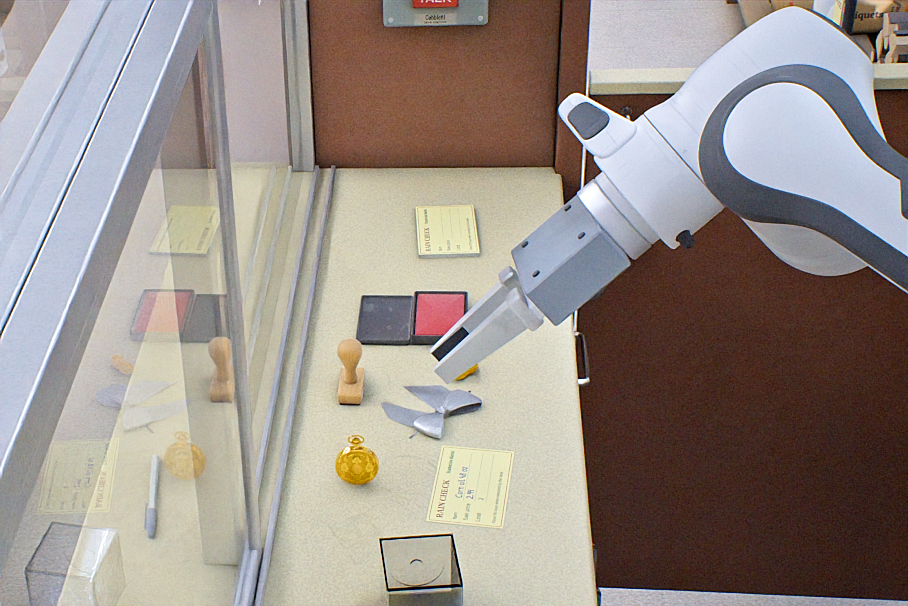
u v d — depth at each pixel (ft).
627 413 8.750
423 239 7.521
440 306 6.972
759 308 8.296
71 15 18.733
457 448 6.191
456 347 3.896
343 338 6.898
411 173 8.128
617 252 3.685
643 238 3.749
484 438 6.235
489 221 7.659
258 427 6.400
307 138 8.120
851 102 3.214
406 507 5.918
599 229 3.682
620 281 8.315
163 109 3.700
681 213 3.673
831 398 8.531
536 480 5.997
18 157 15.691
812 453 8.734
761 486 8.894
